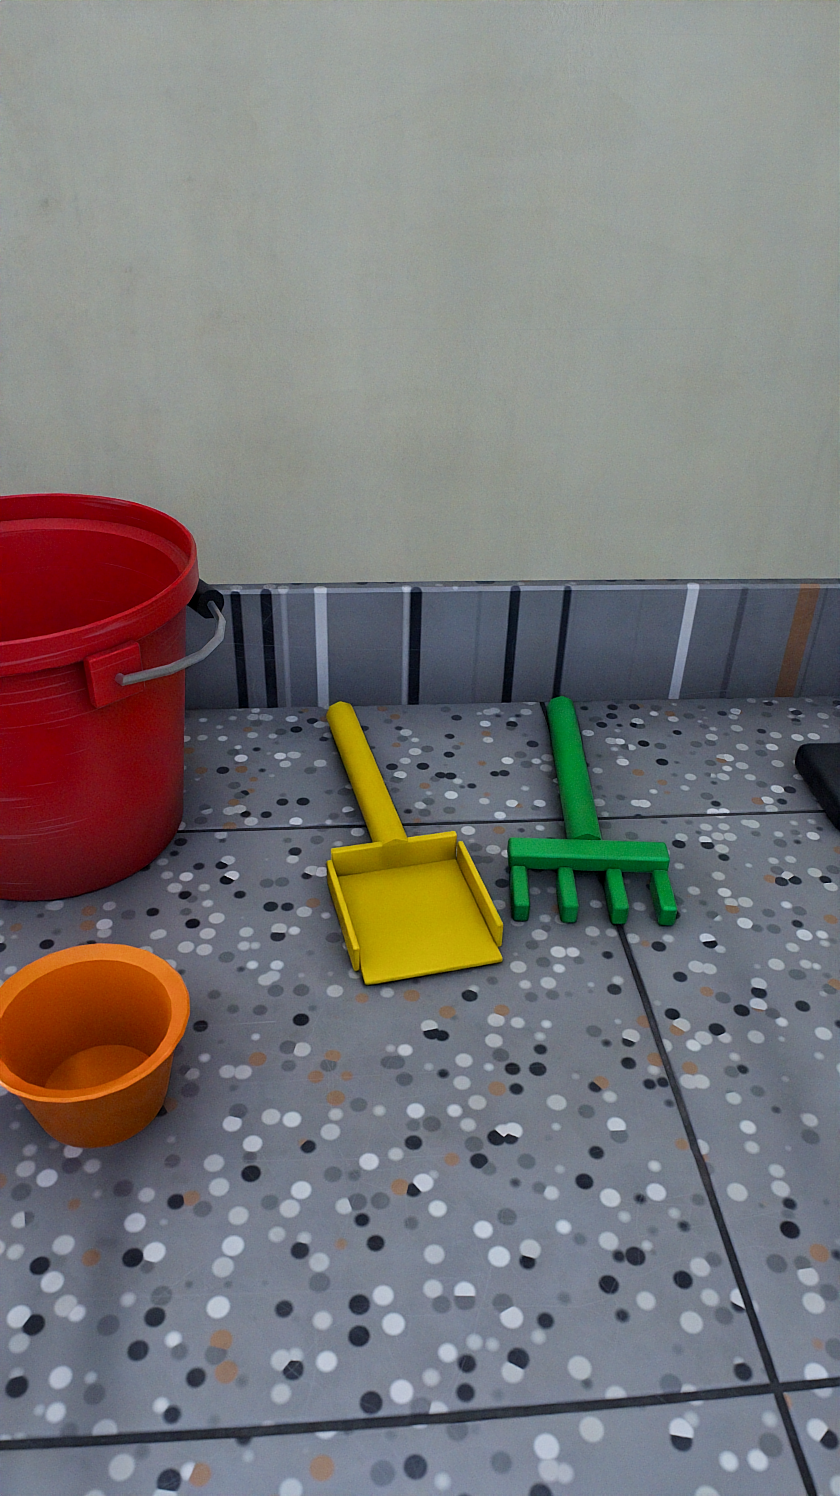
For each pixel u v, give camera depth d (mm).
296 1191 383
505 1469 307
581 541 626
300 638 635
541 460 596
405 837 527
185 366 551
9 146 486
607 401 580
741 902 520
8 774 454
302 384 561
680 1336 341
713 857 549
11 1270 353
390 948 482
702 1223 375
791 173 521
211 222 513
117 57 470
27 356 541
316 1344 336
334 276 532
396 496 601
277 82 482
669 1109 417
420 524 612
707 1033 450
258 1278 354
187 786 589
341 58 478
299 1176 388
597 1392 326
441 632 641
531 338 558
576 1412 321
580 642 653
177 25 465
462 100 492
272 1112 411
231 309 537
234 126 490
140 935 491
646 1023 454
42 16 459
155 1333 338
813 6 480
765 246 540
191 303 533
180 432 570
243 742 628
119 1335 337
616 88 494
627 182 518
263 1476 303
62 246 513
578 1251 366
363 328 548
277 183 506
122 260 519
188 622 623
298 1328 341
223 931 494
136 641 451
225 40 470
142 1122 398
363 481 594
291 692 656
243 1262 359
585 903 517
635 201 523
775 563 645
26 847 482
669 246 537
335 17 469
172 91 480
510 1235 370
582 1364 333
